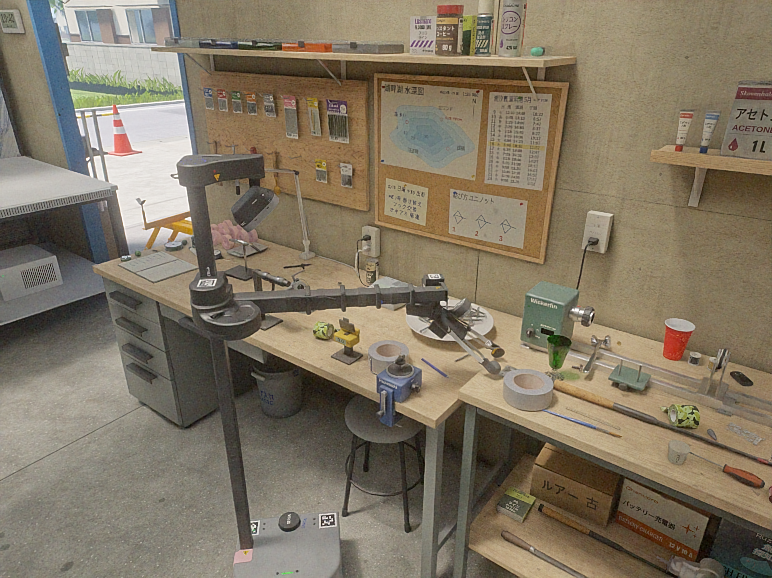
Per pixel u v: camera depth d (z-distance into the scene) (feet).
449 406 5.069
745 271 5.095
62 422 8.674
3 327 11.444
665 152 4.628
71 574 6.269
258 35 7.711
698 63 4.780
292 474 7.646
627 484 5.856
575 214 5.857
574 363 5.375
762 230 4.910
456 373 5.561
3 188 10.417
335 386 9.356
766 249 4.940
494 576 6.235
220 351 4.888
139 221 17.862
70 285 11.461
